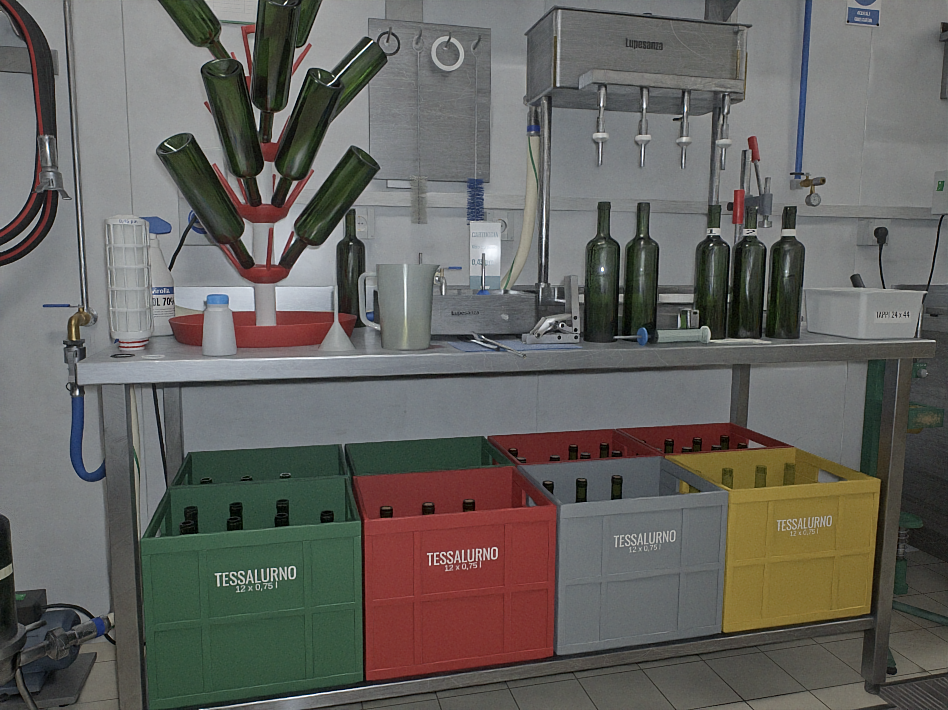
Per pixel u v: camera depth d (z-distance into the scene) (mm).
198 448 1972
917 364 1990
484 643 1504
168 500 1556
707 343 1541
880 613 1729
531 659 1545
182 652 1353
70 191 1819
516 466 1822
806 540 1673
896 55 2356
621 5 2109
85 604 1950
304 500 1664
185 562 1334
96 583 1951
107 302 1871
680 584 1600
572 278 1493
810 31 2269
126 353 1320
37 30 1677
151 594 1322
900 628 2081
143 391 1919
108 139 1825
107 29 1794
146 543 1309
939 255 2496
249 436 2001
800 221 2345
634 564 1569
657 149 2192
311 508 1670
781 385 2405
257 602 1377
